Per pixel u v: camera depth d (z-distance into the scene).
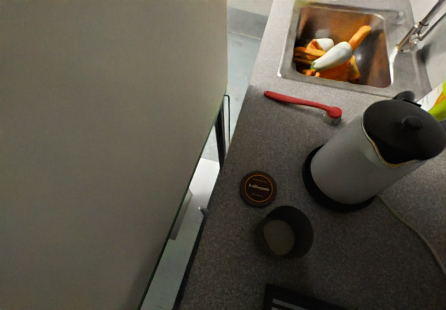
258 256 0.415
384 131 0.299
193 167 0.526
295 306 0.338
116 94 0.204
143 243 0.346
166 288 0.945
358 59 0.956
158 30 0.246
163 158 0.343
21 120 0.134
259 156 0.526
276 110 0.602
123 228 0.275
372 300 0.386
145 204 0.319
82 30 0.158
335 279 0.399
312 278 0.399
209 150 1.567
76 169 0.180
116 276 0.289
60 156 0.163
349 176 0.365
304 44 0.976
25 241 0.156
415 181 0.503
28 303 0.174
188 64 0.349
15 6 0.121
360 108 0.613
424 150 0.285
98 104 0.186
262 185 0.474
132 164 0.259
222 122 0.823
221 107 0.741
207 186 1.186
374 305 0.382
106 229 0.241
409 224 0.448
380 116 0.311
